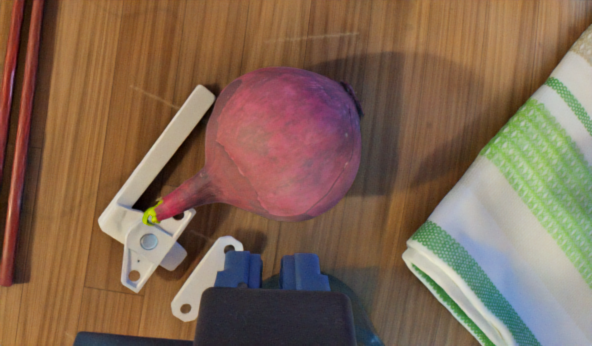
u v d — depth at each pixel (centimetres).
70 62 36.6
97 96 36.5
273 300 13.9
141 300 36.1
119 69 36.3
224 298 14.2
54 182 36.7
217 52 35.7
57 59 36.7
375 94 34.6
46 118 36.8
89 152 36.5
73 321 36.6
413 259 32.3
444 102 34.1
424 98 34.2
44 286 36.8
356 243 34.7
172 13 36.0
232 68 35.6
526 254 32.1
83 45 36.6
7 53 36.5
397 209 34.4
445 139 34.1
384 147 34.5
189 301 34.8
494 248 32.1
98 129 36.4
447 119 34.1
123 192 35.4
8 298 37.0
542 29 33.3
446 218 32.3
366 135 34.6
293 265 19.8
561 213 31.6
